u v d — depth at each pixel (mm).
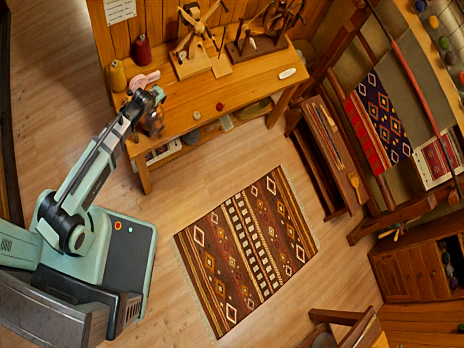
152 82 1403
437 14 1100
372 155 1968
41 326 461
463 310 1277
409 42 1429
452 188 1318
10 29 1895
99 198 1819
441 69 1184
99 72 2082
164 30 1415
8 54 1799
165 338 1698
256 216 2136
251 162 2261
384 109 1715
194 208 2015
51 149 1786
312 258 2184
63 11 2139
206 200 2059
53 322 475
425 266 1669
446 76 1165
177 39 1533
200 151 2155
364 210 2498
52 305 484
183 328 1753
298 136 2298
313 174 2418
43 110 1839
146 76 1335
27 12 2012
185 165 2087
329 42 2314
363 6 1505
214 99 1484
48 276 716
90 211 828
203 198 2057
